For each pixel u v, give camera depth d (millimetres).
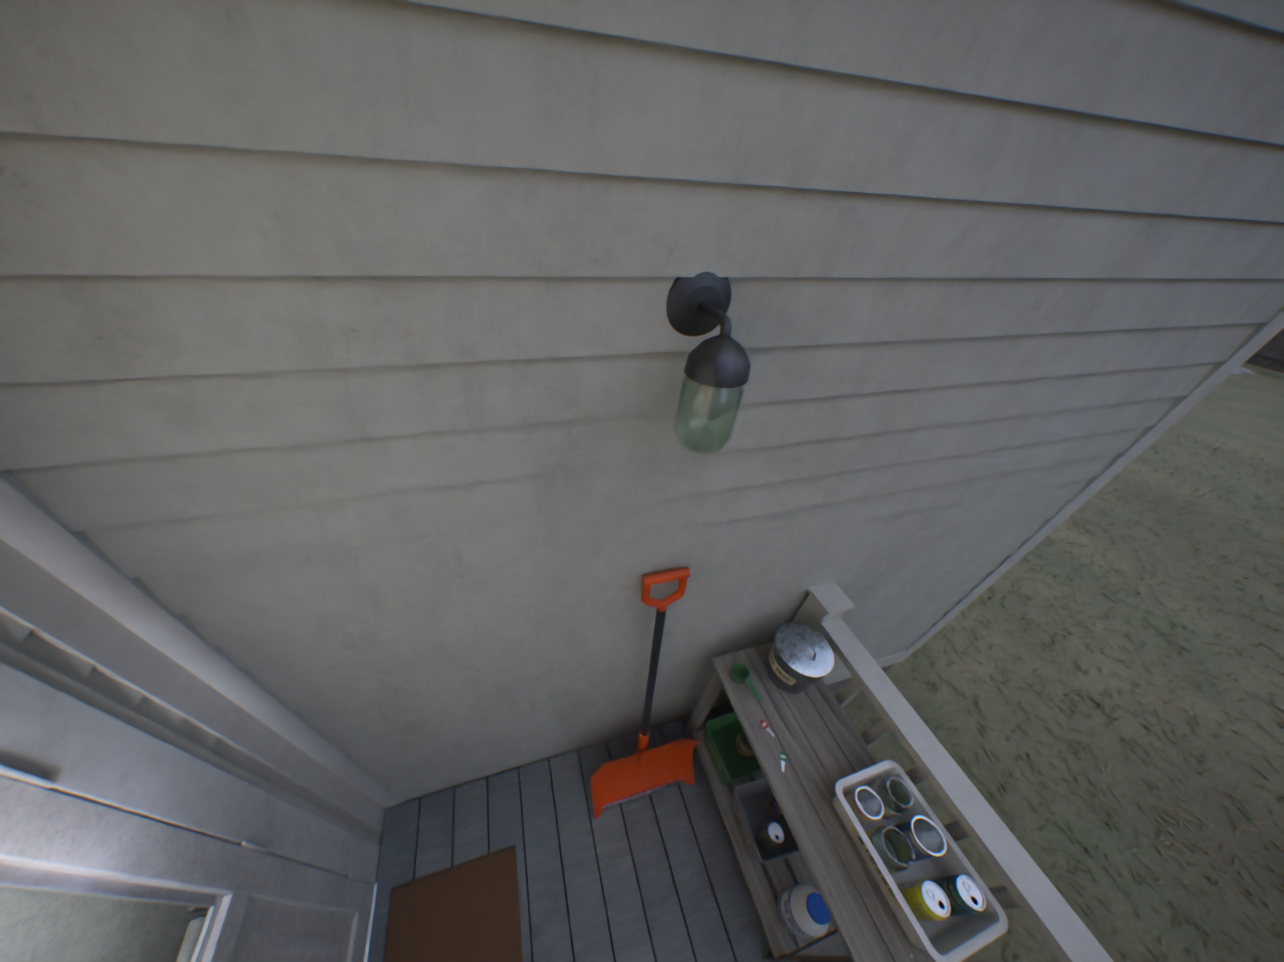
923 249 665
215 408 526
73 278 416
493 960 1320
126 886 651
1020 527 1612
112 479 548
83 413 490
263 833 942
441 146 422
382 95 390
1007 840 945
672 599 1107
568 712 1527
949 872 984
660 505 905
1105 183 680
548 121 435
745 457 880
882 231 627
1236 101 650
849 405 866
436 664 1063
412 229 462
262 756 978
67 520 560
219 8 336
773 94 478
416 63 384
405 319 521
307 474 619
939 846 980
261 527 658
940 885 940
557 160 455
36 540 560
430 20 372
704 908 1448
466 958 1319
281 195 417
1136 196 714
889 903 954
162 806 713
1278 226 884
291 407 551
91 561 602
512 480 744
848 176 555
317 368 523
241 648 825
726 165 506
